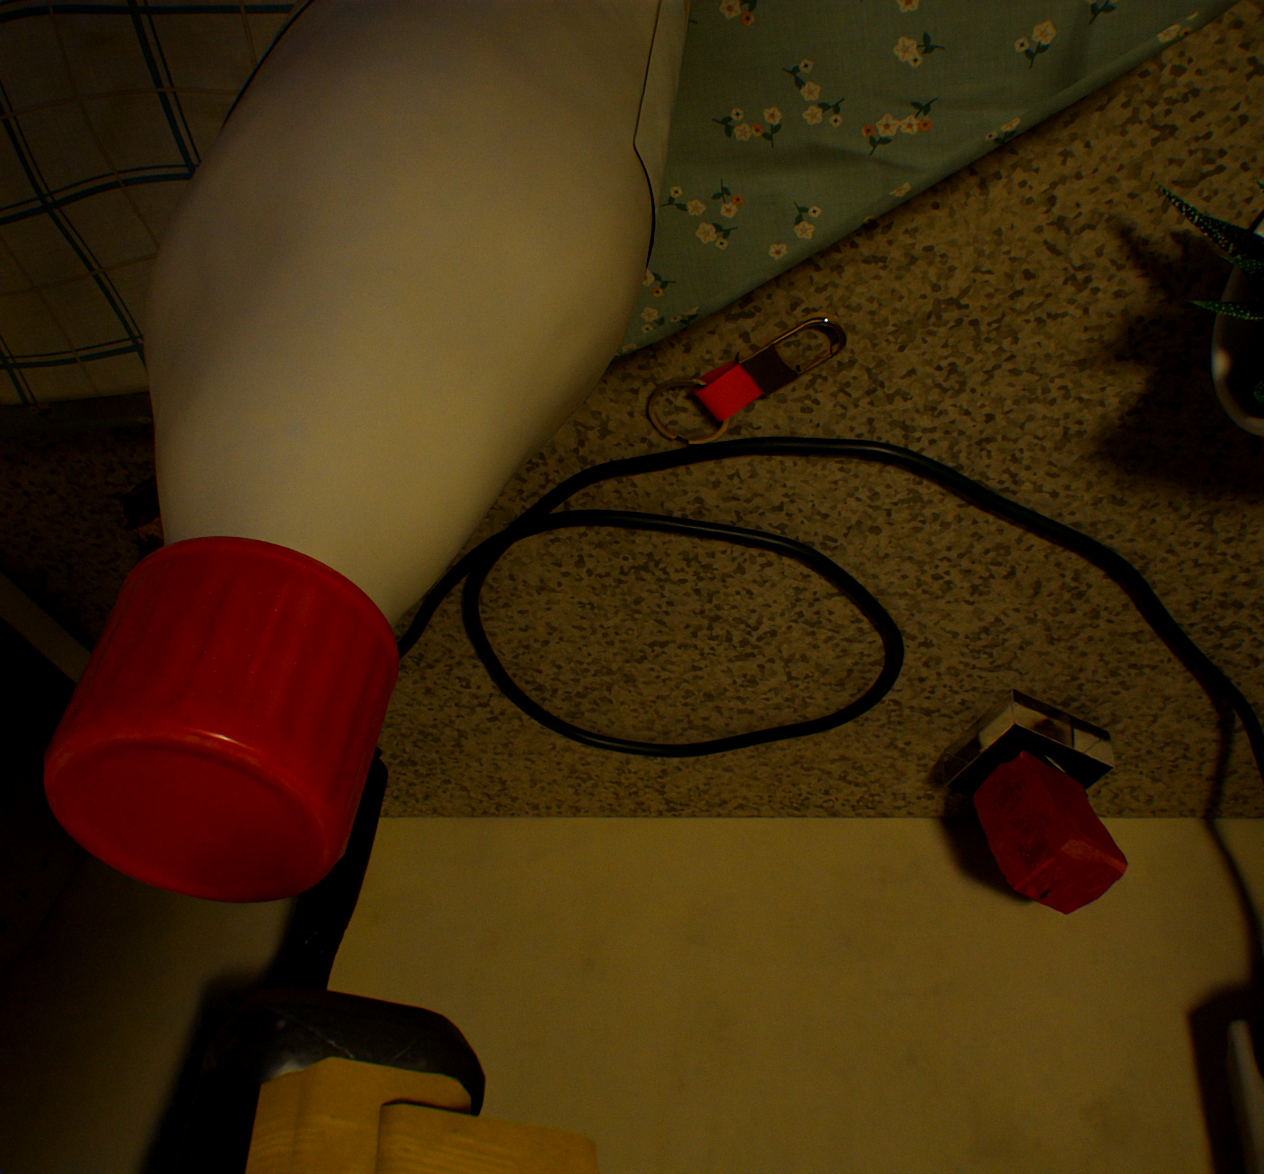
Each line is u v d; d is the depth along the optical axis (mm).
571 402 218
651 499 543
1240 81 404
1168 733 597
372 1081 67
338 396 180
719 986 619
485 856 690
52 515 591
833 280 466
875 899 636
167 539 180
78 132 400
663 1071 595
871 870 647
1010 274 456
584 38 225
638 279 221
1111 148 422
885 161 378
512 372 195
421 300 187
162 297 214
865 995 604
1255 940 591
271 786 153
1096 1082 560
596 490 543
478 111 197
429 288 188
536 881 675
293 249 188
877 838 659
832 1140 562
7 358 465
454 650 619
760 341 483
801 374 486
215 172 207
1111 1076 561
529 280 197
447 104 195
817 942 626
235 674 153
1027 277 456
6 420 485
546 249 199
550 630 602
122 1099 629
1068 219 440
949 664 585
